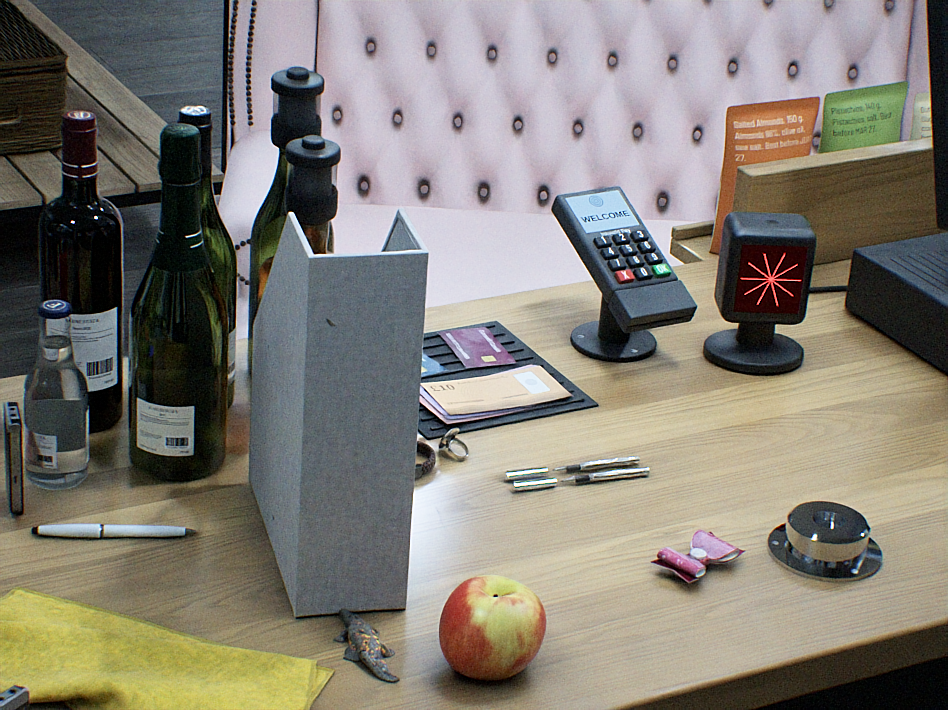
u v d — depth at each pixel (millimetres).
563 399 2210
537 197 3870
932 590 1948
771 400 2254
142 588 1867
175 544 1933
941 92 2277
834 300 2484
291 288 1776
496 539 1975
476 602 1753
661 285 2276
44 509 1972
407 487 1809
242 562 1914
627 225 2321
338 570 1828
